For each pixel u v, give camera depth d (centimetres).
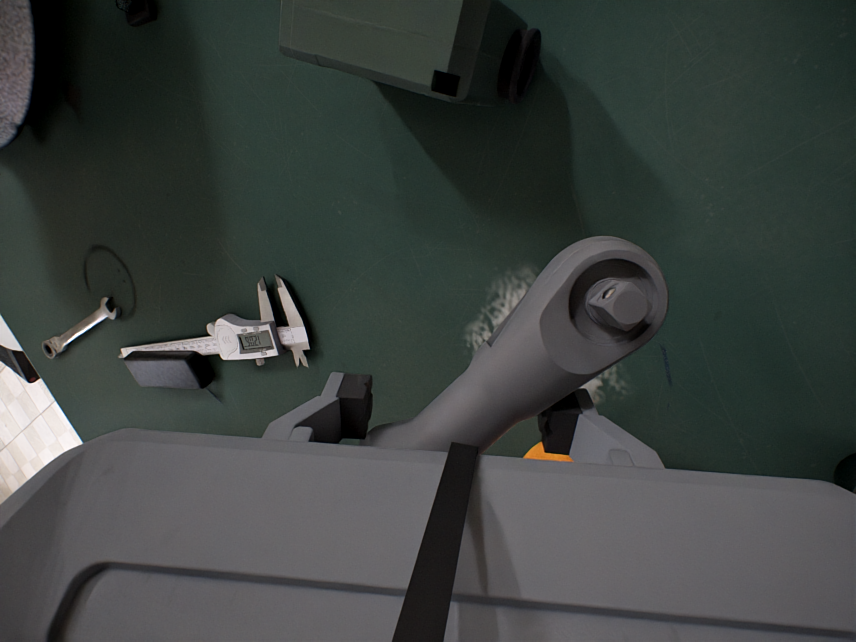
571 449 15.1
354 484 10.5
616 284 13.1
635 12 20.7
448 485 10.0
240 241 34.9
